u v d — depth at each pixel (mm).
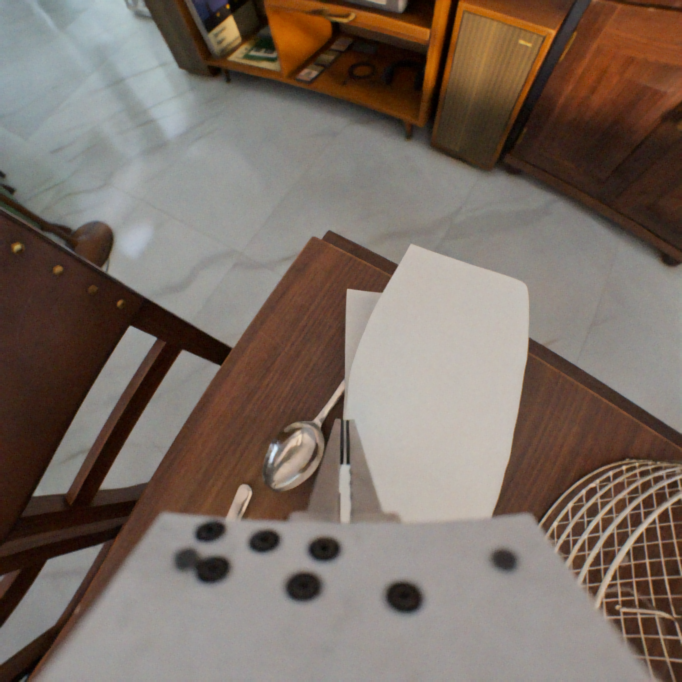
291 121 1296
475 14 670
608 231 1073
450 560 68
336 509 106
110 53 1606
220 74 1432
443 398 215
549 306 1027
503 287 252
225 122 1332
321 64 1160
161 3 1098
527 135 935
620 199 916
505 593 57
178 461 260
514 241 1089
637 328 984
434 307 238
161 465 260
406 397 209
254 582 62
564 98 761
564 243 1074
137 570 62
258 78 1393
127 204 1272
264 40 1247
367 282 282
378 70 1146
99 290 291
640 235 981
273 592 60
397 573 65
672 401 917
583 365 974
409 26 746
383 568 67
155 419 1046
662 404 919
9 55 1698
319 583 62
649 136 708
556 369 253
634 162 786
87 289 279
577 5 788
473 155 1108
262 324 281
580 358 980
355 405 191
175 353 452
